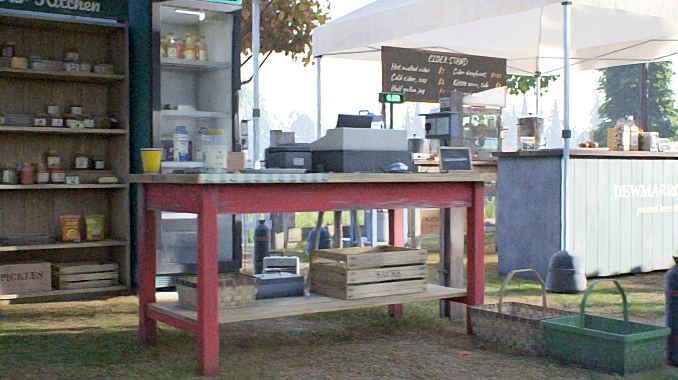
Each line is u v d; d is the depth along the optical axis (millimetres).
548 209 5808
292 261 5316
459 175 3811
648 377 3132
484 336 3742
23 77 5195
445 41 8633
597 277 6131
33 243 5020
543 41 9179
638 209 6179
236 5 5373
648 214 6247
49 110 5235
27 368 3259
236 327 4110
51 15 5382
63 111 5370
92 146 5478
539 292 5302
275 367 3250
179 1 5155
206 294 3160
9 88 5184
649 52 8292
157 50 5080
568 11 5375
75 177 5138
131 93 5361
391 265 4198
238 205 3255
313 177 3371
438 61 8522
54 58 5334
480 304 3950
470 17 6086
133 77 5328
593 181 5894
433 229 7965
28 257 5262
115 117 5431
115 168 5443
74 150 5413
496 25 8572
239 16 5386
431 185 3799
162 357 3464
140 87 5231
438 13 6370
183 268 5196
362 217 11405
